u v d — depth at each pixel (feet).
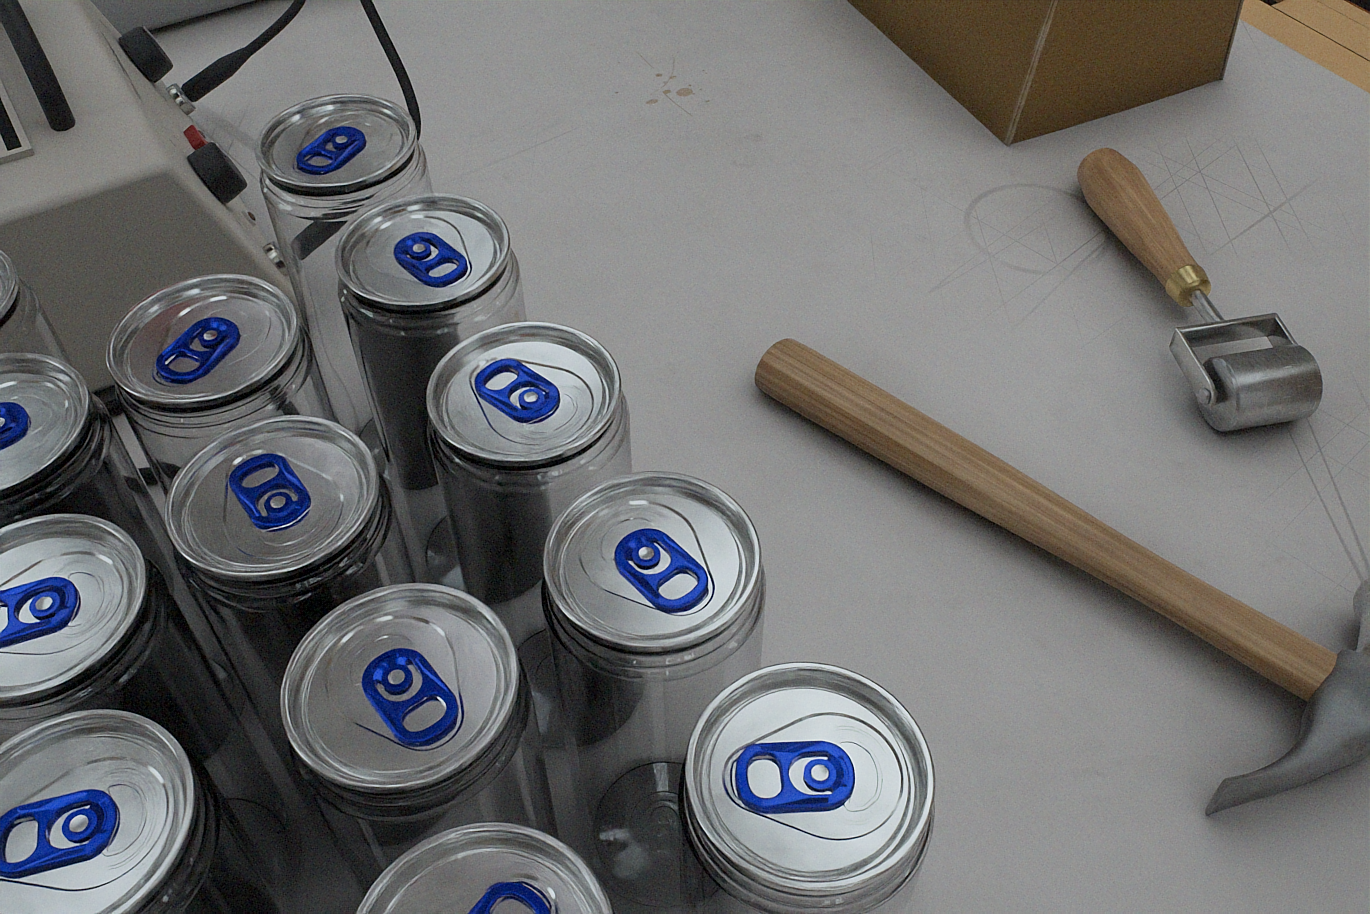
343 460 1.105
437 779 0.897
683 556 1.030
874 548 1.670
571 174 2.217
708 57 2.464
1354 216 2.125
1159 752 1.471
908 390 1.862
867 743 0.922
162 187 1.672
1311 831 1.406
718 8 2.586
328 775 0.895
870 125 2.309
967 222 2.121
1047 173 2.210
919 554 1.663
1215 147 2.257
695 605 1.005
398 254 1.285
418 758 0.915
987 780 1.449
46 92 1.663
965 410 1.835
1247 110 2.333
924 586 1.629
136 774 0.910
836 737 0.926
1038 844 1.398
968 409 1.836
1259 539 1.676
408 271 1.275
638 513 1.066
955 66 2.337
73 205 1.622
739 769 0.904
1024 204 2.152
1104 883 1.368
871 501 1.723
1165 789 1.441
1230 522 1.695
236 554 1.038
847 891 0.844
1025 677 1.539
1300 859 1.385
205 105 2.366
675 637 0.970
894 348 1.921
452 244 1.302
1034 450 1.783
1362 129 2.291
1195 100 2.356
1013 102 2.216
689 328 1.954
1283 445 1.786
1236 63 2.438
